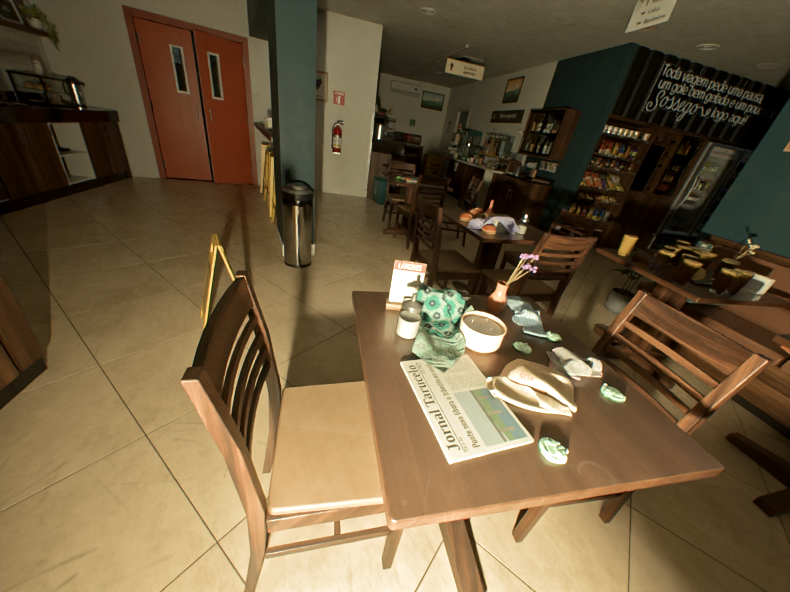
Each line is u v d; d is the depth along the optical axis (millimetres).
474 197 3995
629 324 1190
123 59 4265
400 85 9318
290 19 2248
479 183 3935
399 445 602
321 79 5160
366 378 750
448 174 8285
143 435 1296
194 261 2722
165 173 5095
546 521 1243
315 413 980
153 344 1765
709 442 1765
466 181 7198
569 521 1257
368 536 914
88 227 2998
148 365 1626
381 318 993
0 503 1023
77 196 3713
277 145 2783
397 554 1069
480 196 6627
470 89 8406
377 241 3970
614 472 623
